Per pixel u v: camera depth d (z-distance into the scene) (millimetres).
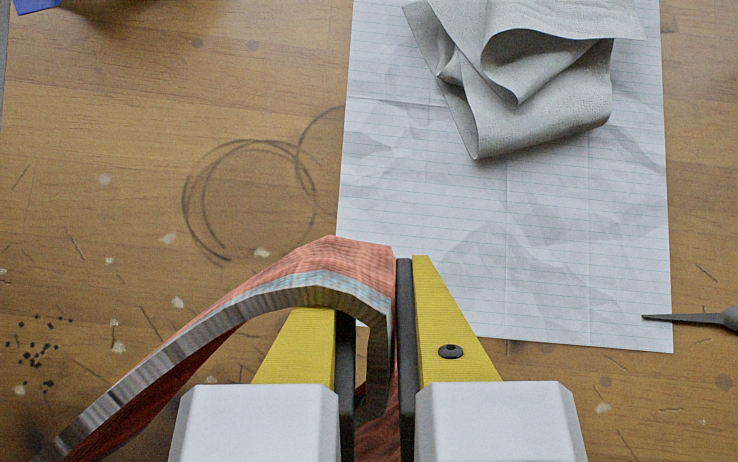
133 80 606
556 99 617
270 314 570
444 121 623
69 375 544
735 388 593
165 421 543
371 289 108
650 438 576
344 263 112
